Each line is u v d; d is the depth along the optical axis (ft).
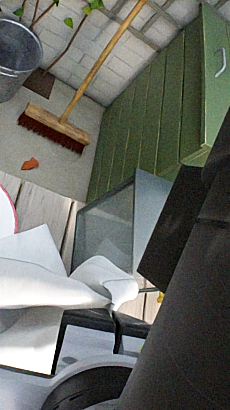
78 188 4.616
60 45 4.448
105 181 4.155
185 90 3.190
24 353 0.768
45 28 4.205
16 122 4.344
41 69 4.871
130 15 3.190
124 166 3.848
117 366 0.339
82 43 4.375
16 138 4.269
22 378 0.341
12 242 1.314
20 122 4.232
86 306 0.698
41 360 0.788
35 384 0.336
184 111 3.062
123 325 0.468
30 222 1.477
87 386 0.305
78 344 0.428
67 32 4.234
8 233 1.343
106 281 0.748
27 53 4.132
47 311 0.979
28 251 1.370
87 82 3.819
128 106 4.396
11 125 4.284
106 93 5.187
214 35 3.253
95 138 5.120
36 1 3.814
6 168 4.052
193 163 2.823
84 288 0.701
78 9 3.886
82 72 4.857
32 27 4.036
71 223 1.604
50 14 3.990
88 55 4.552
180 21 3.862
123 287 0.798
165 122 3.311
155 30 4.040
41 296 0.787
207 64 2.912
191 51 3.375
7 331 0.975
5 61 4.357
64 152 4.667
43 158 4.422
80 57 4.603
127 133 4.087
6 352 0.818
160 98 3.616
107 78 4.899
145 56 4.440
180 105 3.171
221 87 2.930
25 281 0.829
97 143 4.995
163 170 3.005
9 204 1.379
